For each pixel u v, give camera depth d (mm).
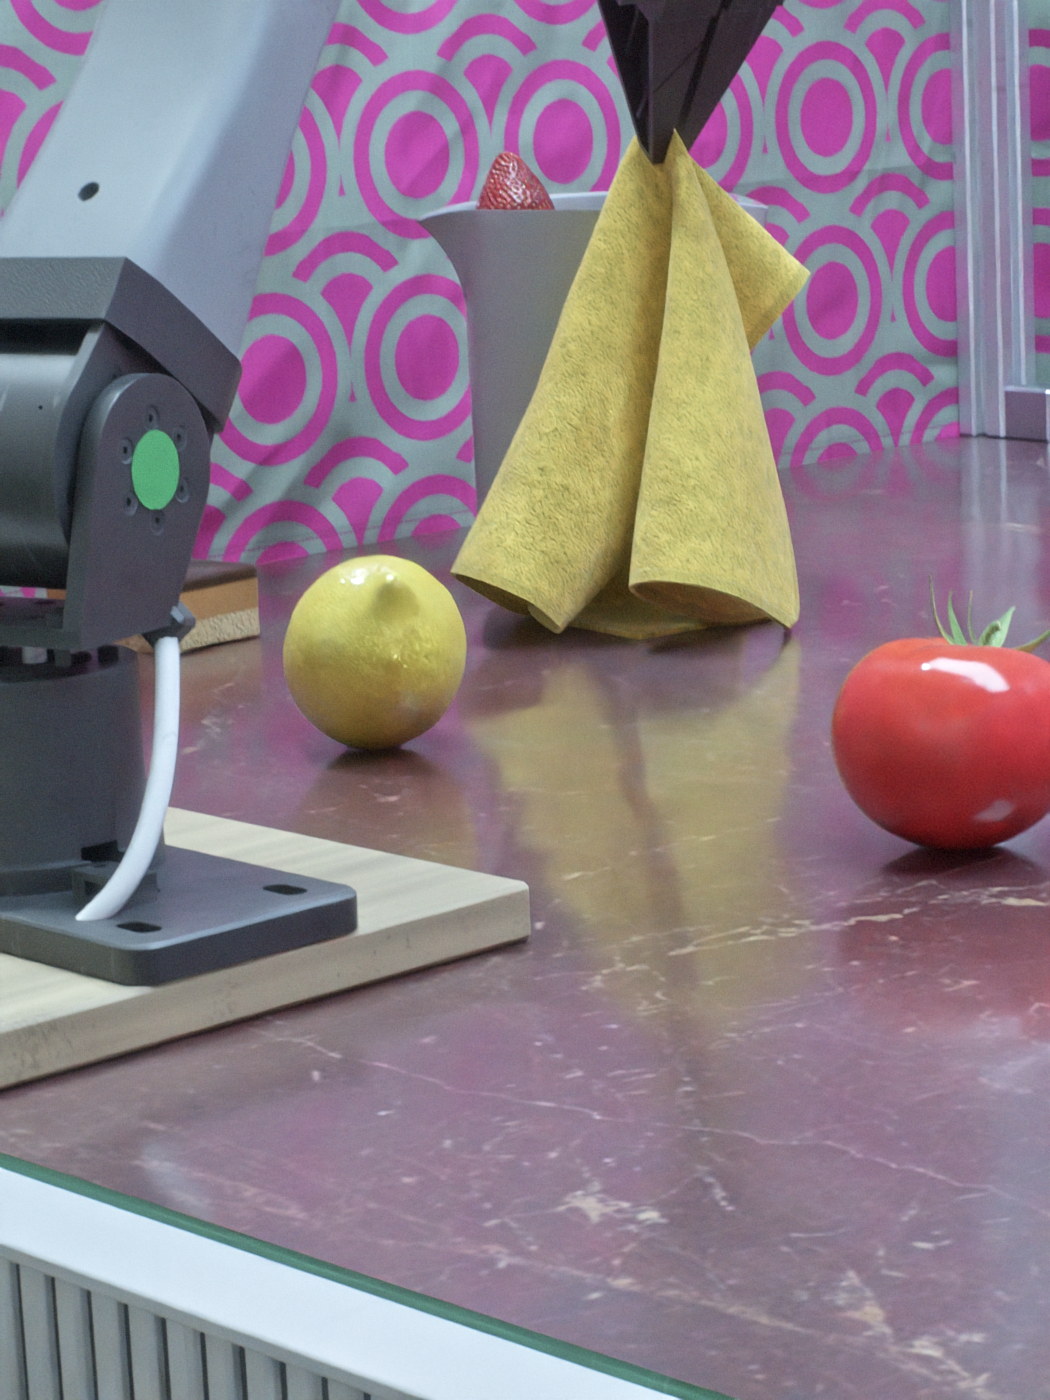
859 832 1110
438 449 1729
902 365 1945
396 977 975
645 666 1383
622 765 1216
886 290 1930
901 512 1726
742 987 951
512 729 1281
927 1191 789
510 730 1279
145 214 990
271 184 1027
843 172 1898
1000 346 1953
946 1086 861
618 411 1438
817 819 1129
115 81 1029
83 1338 780
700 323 1419
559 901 1045
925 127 1938
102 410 962
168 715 974
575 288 1443
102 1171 827
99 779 977
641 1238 768
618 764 1218
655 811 1149
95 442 959
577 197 1569
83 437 961
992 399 1961
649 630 1443
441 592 1239
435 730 1285
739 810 1145
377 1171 819
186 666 1424
